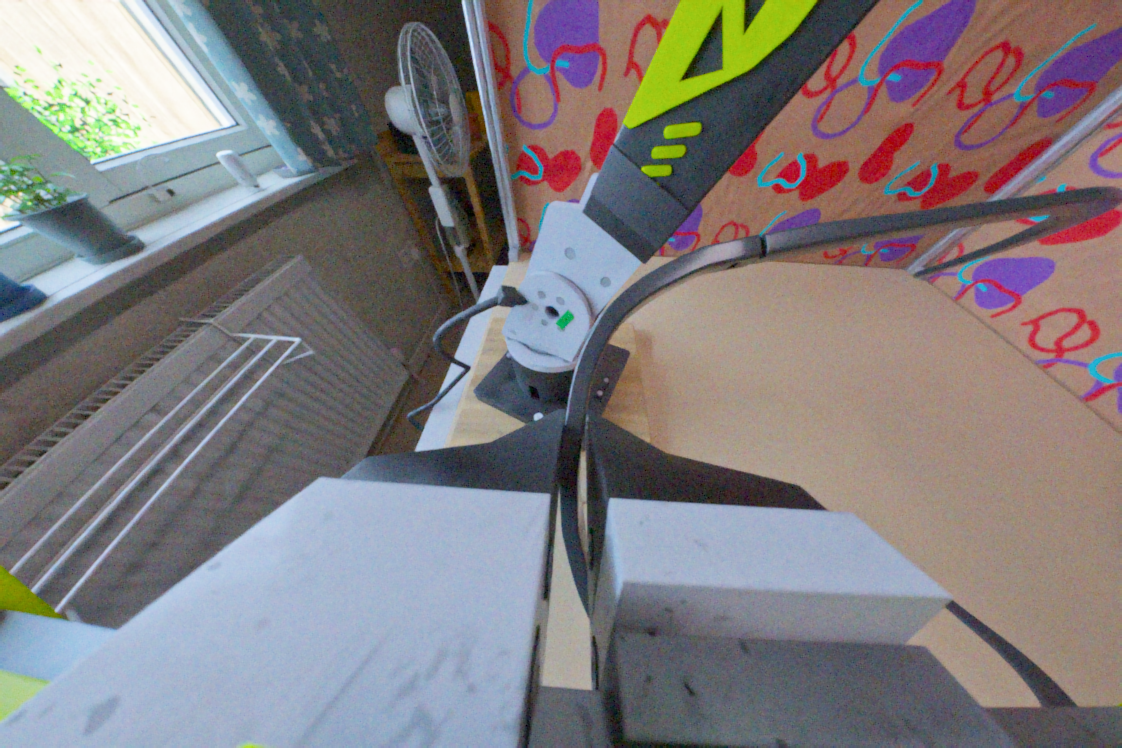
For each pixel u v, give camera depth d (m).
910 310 0.393
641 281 0.068
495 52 0.283
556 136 0.345
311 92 0.618
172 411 0.420
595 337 0.073
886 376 0.312
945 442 0.259
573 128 0.337
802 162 0.349
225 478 0.544
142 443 0.388
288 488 0.674
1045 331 0.318
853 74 0.276
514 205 0.419
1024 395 0.296
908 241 0.424
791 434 0.266
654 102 0.070
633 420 0.261
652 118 0.073
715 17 0.054
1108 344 0.273
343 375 0.825
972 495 0.228
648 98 0.070
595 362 0.074
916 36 0.247
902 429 0.269
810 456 0.251
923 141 0.316
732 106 0.064
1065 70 0.249
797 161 0.348
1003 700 0.152
